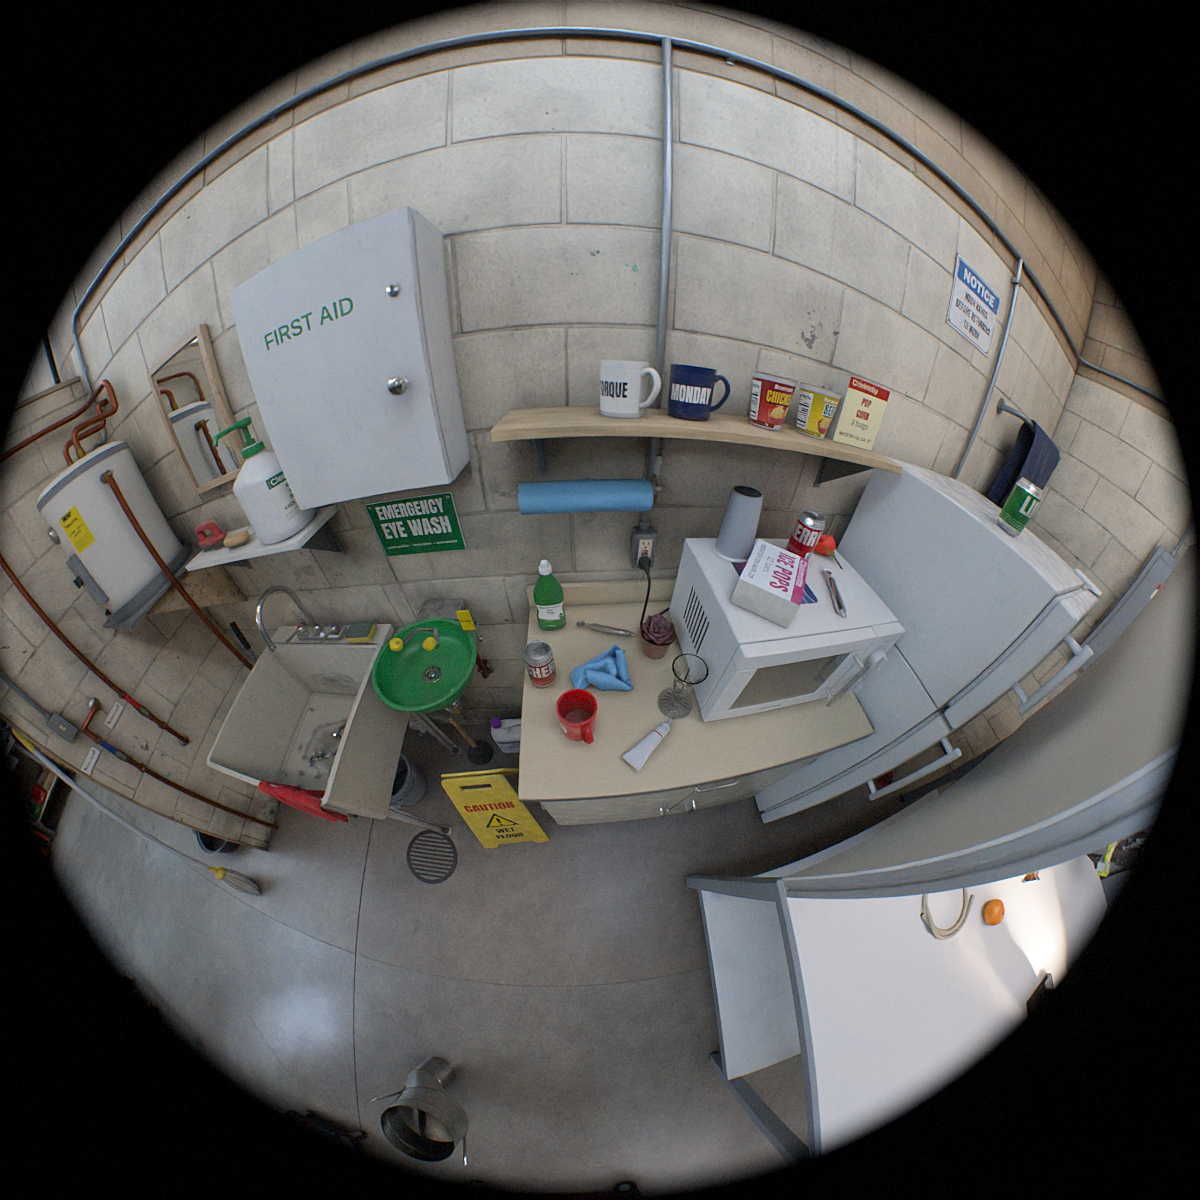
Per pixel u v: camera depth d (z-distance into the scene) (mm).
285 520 503
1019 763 204
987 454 571
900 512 533
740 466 677
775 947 584
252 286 184
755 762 576
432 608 869
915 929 232
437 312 364
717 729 642
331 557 751
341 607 890
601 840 1129
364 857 949
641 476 690
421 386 389
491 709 1411
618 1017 543
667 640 742
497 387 527
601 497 598
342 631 872
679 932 809
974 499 447
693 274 387
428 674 776
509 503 712
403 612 929
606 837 1138
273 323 244
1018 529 283
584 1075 336
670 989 623
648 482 606
